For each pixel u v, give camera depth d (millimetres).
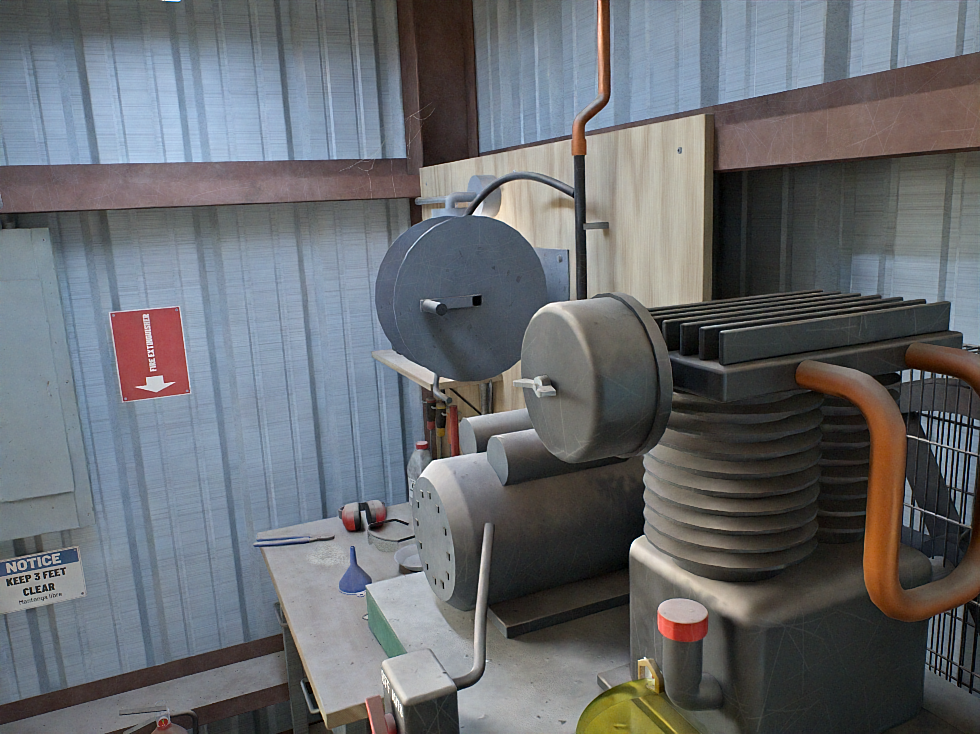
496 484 891
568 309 549
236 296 2431
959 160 1061
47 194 2004
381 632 976
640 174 1352
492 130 2396
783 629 596
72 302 2247
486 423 966
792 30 1293
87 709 2415
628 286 1429
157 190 2107
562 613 911
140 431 2382
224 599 2579
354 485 2699
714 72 1501
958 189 1067
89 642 2427
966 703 740
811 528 629
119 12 2172
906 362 611
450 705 693
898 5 1113
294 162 2430
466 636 896
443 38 2455
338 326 2581
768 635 591
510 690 792
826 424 647
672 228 1290
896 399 655
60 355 2168
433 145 2501
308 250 2530
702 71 1505
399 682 703
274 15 2338
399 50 2508
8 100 2101
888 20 1126
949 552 798
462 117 2525
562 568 913
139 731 2338
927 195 1105
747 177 1431
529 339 598
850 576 634
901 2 1110
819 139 1020
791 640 602
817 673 622
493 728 736
